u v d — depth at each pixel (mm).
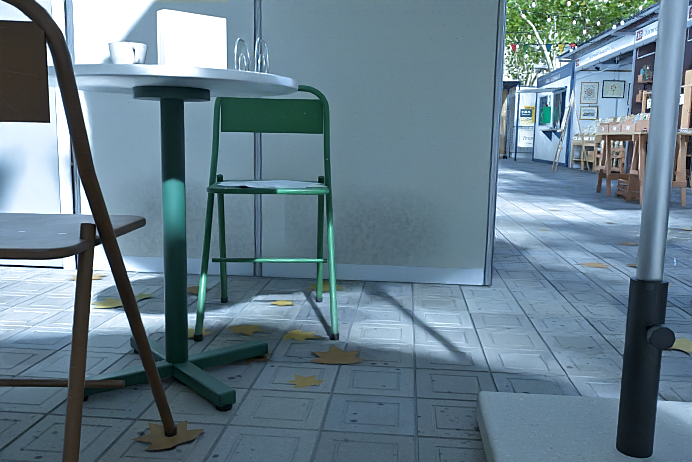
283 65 2667
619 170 12908
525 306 2389
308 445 1281
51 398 1488
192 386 1515
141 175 2790
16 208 2866
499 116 2627
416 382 1623
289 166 2726
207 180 2767
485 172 2655
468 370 1717
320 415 1421
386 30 2609
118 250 981
